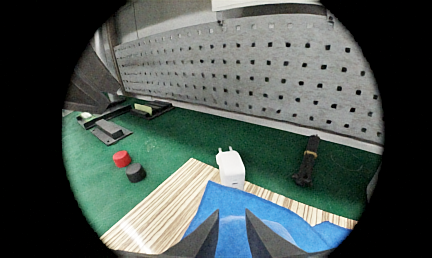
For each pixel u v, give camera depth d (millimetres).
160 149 298
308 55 262
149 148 302
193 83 451
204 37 358
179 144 312
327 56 244
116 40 604
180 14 407
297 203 180
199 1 358
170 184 217
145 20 487
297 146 290
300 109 319
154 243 143
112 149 302
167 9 419
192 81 449
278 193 198
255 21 281
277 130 349
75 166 250
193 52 397
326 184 203
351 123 272
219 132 351
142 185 216
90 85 64
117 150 299
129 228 156
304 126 376
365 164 229
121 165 250
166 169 247
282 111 344
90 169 245
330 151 270
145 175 235
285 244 60
